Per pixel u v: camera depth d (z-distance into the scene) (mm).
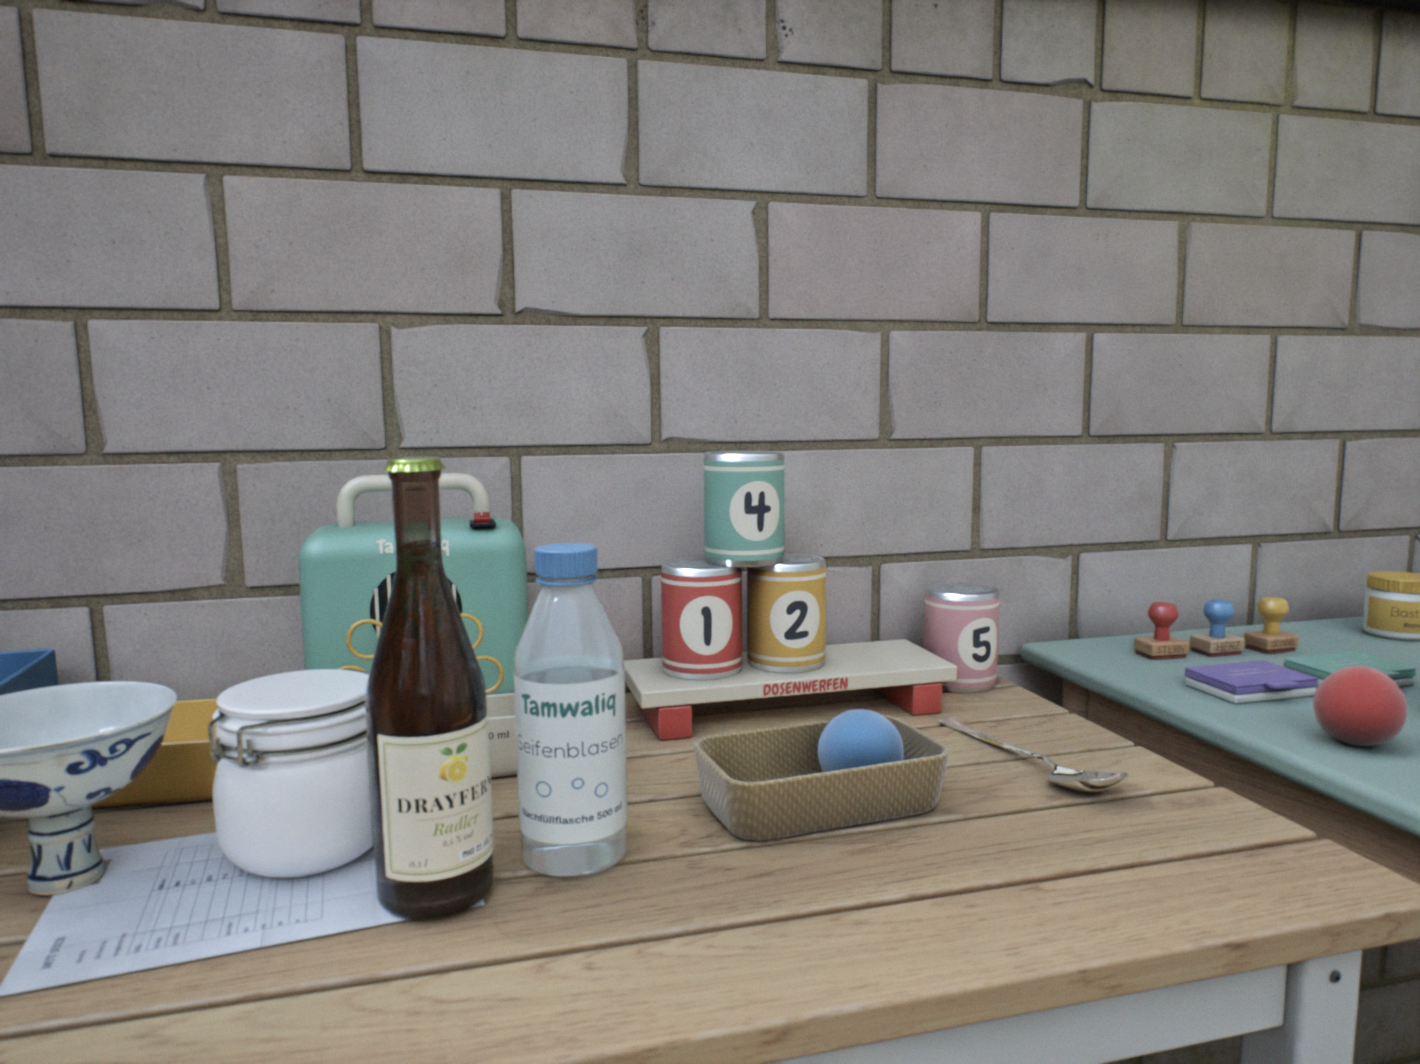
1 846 646
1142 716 958
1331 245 1155
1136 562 1139
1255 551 1185
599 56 914
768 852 628
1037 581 1107
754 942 523
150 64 820
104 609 862
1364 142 1150
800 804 641
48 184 811
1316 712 763
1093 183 1064
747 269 975
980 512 1079
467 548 792
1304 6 1106
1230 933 528
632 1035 447
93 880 591
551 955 519
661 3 922
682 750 818
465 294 908
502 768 754
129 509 857
